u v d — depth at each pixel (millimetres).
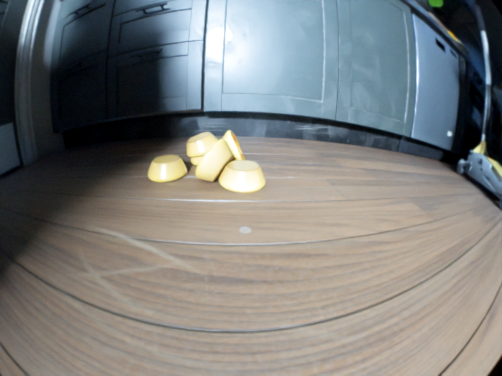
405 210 214
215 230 180
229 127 696
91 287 93
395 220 192
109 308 83
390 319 77
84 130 639
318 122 699
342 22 450
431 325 56
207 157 250
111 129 657
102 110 552
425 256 122
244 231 181
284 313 98
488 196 258
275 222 197
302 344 76
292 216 208
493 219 137
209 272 131
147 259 135
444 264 103
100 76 491
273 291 116
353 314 90
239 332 86
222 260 144
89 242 137
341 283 117
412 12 354
